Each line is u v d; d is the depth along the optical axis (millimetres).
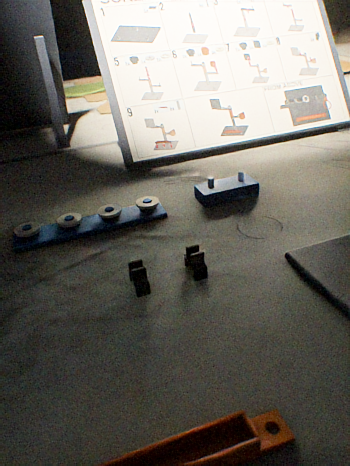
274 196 538
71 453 255
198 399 282
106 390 294
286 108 711
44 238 472
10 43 684
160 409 277
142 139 643
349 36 2570
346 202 510
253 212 505
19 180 651
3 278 422
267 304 359
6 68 727
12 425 275
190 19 684
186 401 281
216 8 698
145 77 655
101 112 978
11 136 868
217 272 405
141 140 643
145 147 643
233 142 680
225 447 245
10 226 519
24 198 590
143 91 652
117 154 723
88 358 321
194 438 244
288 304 358
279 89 711
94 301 380
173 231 479
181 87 668
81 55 3044
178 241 460
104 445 258
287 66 720
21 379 308
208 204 522
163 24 672
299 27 734
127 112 642
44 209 554
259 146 705
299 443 250
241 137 685
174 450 243
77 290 396
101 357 321
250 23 711
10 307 381
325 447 247
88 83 1314
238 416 249
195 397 283
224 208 519
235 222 487
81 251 456
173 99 662
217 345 323
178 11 681
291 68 721
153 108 653
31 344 338
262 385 288
